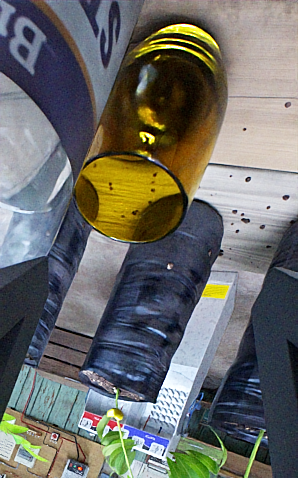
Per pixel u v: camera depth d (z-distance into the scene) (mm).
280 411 61
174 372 1504
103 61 108
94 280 1762
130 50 191
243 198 258
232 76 185
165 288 273
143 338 276
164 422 1546
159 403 1555
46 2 91
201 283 285
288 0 150
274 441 62
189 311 289
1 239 1714
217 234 278
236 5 157
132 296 284
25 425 3345
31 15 90
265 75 179
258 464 2225
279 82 179
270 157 219
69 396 3274
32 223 295
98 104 115
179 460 288
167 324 277
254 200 256
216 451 2305
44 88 96
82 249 324
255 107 195
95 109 114
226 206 271
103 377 287
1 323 61
